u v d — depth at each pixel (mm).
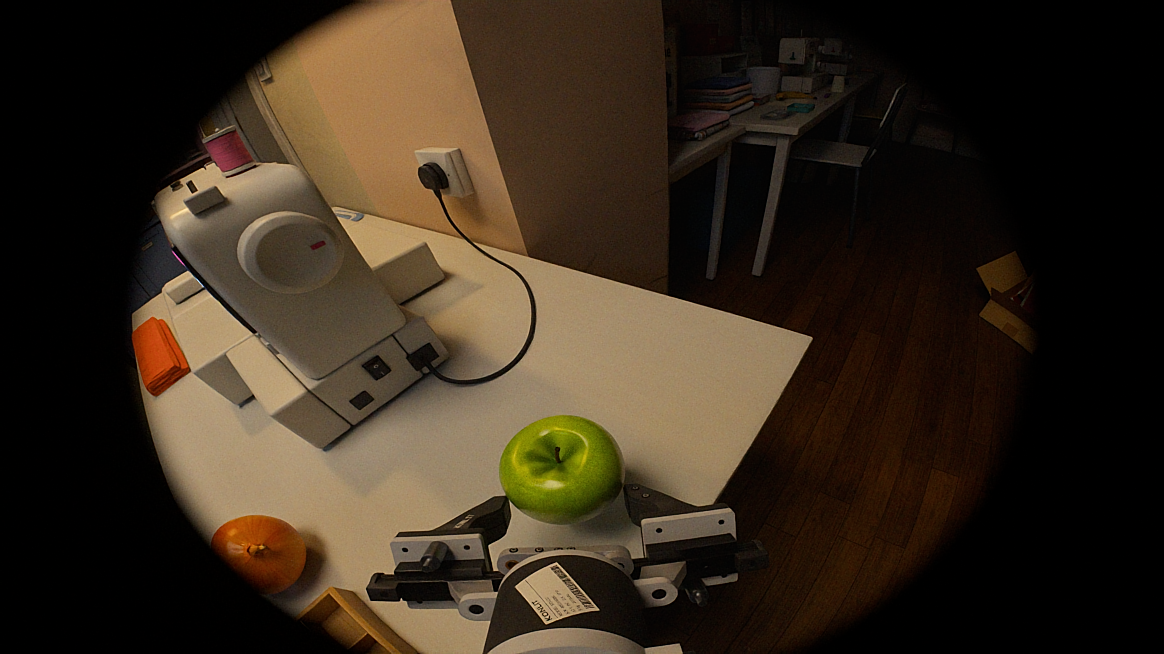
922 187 2259
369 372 380
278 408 324
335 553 293
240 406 447
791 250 1817
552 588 121
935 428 1002
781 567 800
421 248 557
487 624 244
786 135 1188
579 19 516
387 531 307
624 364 429
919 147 2922
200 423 429
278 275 263
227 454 387
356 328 354
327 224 277
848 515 866
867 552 786
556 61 526
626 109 693
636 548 278
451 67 450
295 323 307
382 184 791
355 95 611
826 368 1237
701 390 388
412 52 465
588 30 539
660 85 738
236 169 278
